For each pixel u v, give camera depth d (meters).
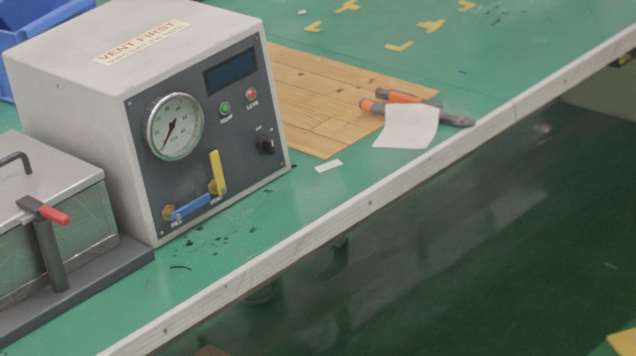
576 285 3.158
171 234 2.081
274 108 2.142
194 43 2.061
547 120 3.847
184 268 2.011
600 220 3.365
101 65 2.061
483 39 2.468
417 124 2.222
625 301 3.068
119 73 2.022
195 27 2.113
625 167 3.551
